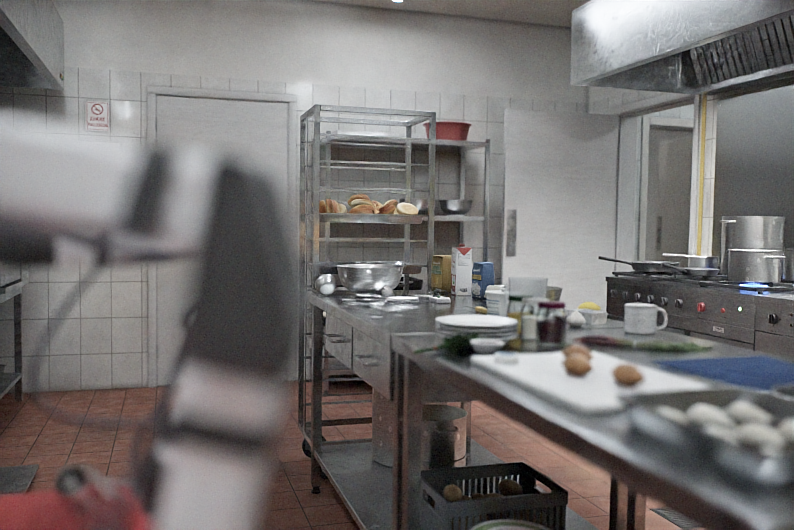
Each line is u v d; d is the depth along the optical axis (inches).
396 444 80.60
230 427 17.29
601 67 162.20
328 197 198.73
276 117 213.90
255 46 210.96
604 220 227.29
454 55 228.45
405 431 77.55
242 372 16.64
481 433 166.39
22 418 173.29
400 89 224.08
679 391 45.79
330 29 216.89
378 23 220.94
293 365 19.25
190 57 206.03
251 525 18.50
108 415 177.08
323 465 119.04
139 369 206.87
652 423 41.44
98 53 199.15
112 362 204.70
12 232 14.83
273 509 120.45
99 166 17.20
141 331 206.44
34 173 17.20
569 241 224.88
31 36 144.97
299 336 19.21
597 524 116.29
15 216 16.65
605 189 226.76
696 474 35.13
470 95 230.73
